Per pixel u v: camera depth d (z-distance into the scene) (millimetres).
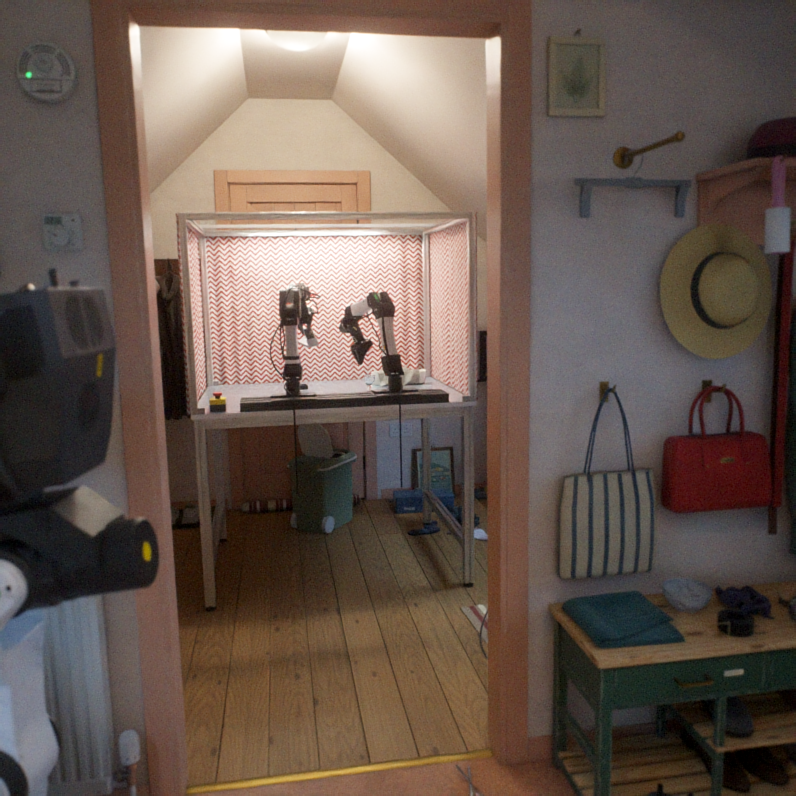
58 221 1752
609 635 1855
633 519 2056
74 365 1072
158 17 1790
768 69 2016
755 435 2069
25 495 1092
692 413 2086
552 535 2105
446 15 1844
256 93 4323
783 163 1750
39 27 1709
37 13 1705
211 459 4698
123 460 1878
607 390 2026
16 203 1753
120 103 1747
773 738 1927
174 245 4480
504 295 1970
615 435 2093
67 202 1771
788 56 2021
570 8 1905
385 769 2158
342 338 4169
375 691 2579
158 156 3885
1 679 1144
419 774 2135
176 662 2016
